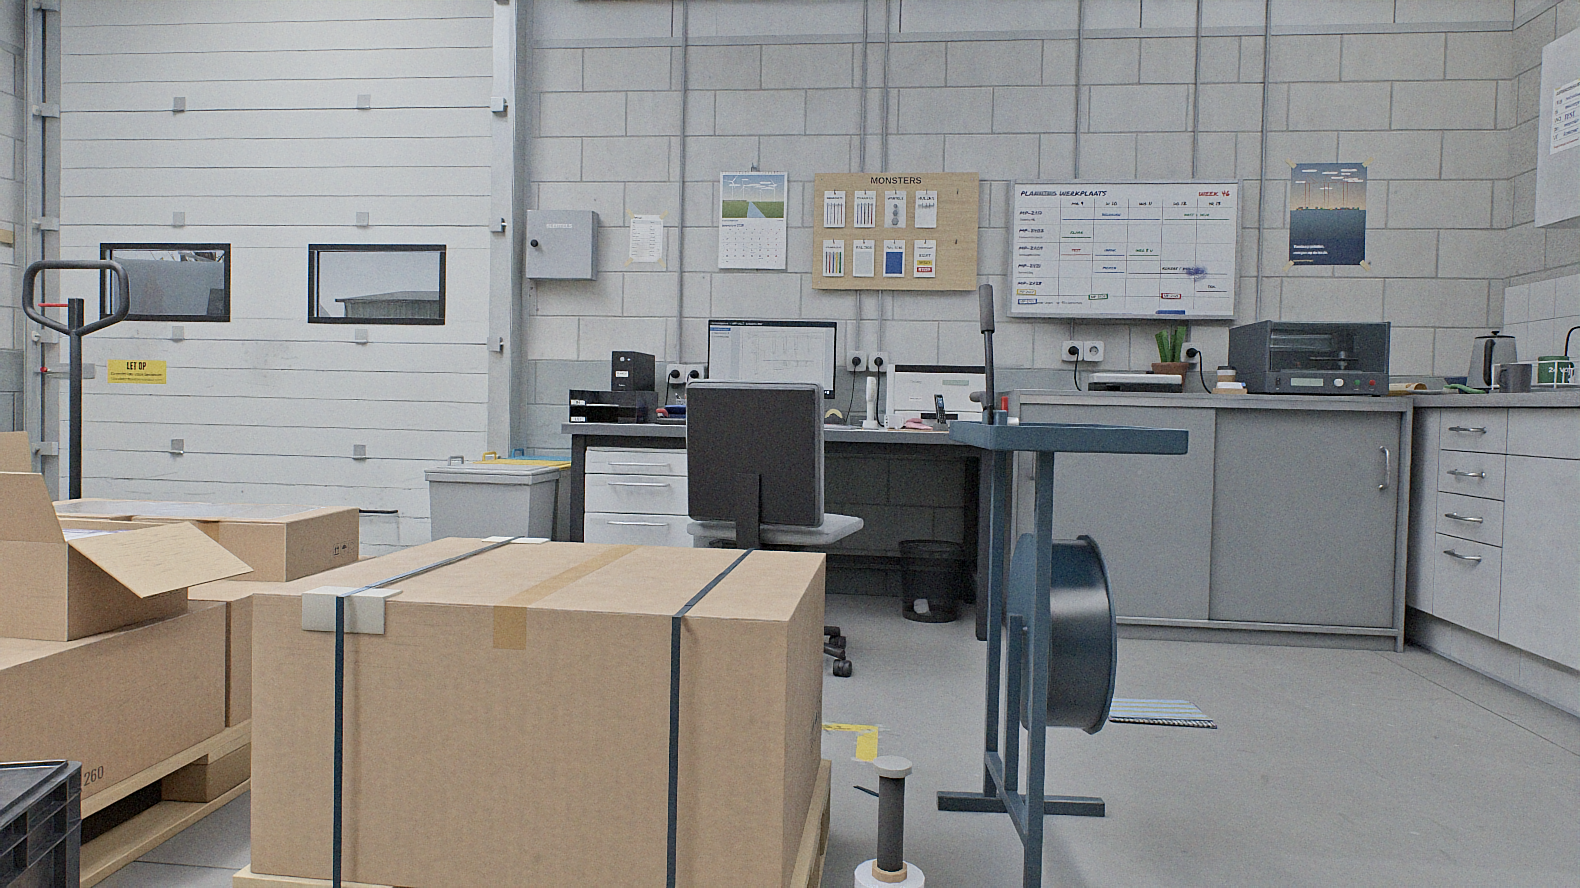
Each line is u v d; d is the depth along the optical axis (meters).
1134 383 3.674
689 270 4.224
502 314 4.261
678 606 1.313
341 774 1.308
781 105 4.162
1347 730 2.516
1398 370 3.911
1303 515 3.420
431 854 1.314
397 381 4.324
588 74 4.253
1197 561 3.438
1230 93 3.958
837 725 2.461
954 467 4.116
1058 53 4.029
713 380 2.832
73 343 2.886
